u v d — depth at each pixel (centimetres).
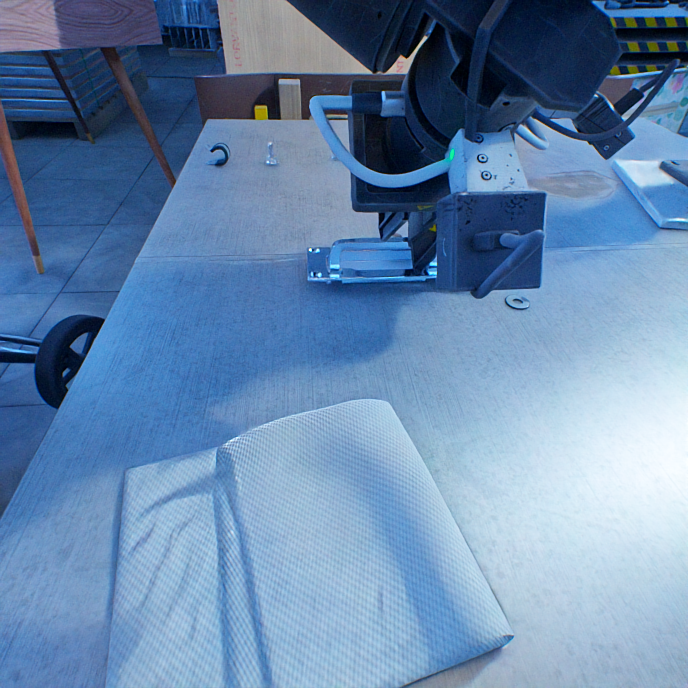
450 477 27.4
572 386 33.7
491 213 18.9
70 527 24.5
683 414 31.9
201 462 27.6
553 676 20.0
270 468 26.6
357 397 32.2
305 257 47.3
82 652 20.3
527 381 33.9
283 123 84.9
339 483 26.1
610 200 60.6
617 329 39.1
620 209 58.4
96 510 25.3
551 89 16.8
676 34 194.7
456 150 20.4
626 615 22.0
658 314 40.9
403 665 19.7
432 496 24.5
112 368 33.9
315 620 20.9
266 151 72.6
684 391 33.6
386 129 26.5
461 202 18.7
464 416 31.2
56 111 254.6
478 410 31.6
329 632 20.6
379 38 17.7
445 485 27.0
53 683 19.5
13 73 241.8
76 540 24.0
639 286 44.5
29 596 22.0
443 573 21.3
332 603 21.5
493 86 17.7
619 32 199.2
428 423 30.6
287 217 54.4
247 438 26.1
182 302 40.5
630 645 21.0
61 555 23.4
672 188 61.1
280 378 33.5
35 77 244.0
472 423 30.7
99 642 20.6
